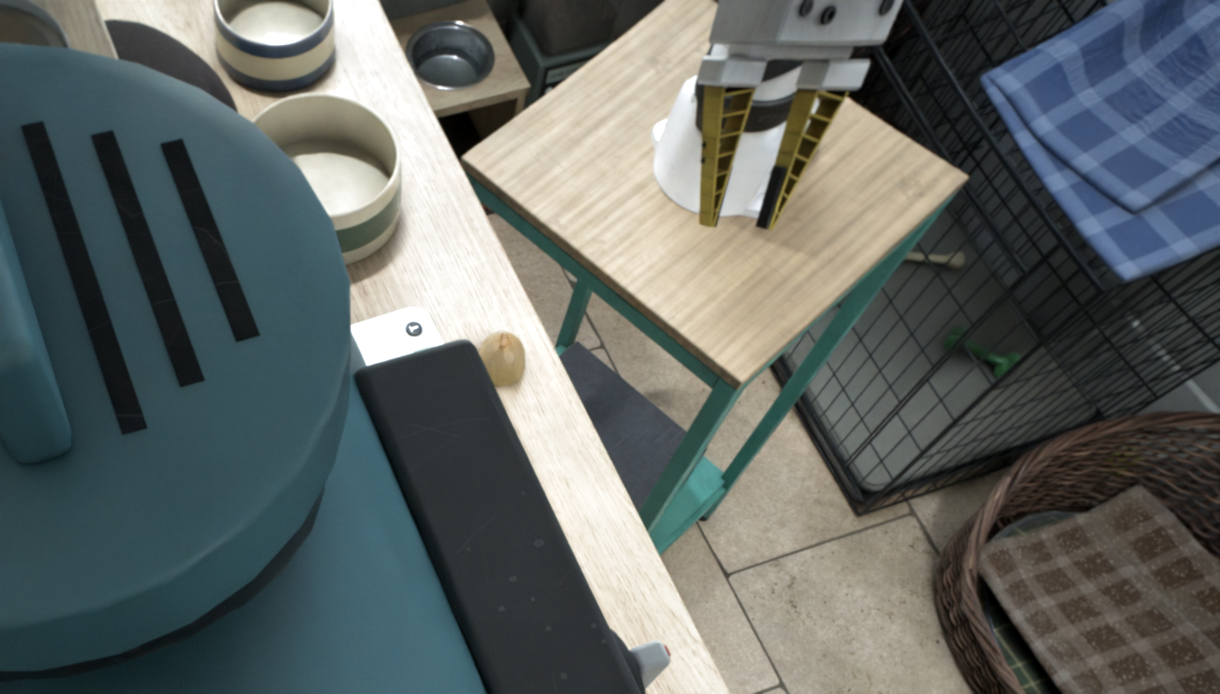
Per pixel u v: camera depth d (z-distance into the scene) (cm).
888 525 204.4
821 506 205.3
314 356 15.8
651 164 124.1
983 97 222.2
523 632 21.9
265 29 119.2
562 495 100.3
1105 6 160.5
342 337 16.1
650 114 126.9
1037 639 184.9
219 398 15.3
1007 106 154.8
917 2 162.5
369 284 108.2
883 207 122.9
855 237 121.3
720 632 194.8
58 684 17.5
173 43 104.3
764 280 118.6
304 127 112.0
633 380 214.1
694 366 117.6
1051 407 208.4
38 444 14.2
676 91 128.4
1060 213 213.0
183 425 15.1
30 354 12.7
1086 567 191.6
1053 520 197.5
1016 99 154.3
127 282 16.0
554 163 123.6
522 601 22.2
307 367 15.7
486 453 23.4
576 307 187.9
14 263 14.1
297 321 15.8
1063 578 190.8
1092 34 155.5
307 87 117.7
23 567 14.2
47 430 14.0
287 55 113.4
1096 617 187.9
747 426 211.2
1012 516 204.7
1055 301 216.0
